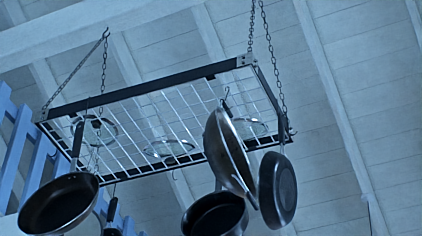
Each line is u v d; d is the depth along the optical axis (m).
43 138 4.751
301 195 5.531
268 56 5.189
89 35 3.288
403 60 4.974
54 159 4.874
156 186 5.803
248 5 5.085
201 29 5.034
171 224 5.902
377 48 4.985
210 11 5.166
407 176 5.275
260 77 2.452
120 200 5.932
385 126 5.176
